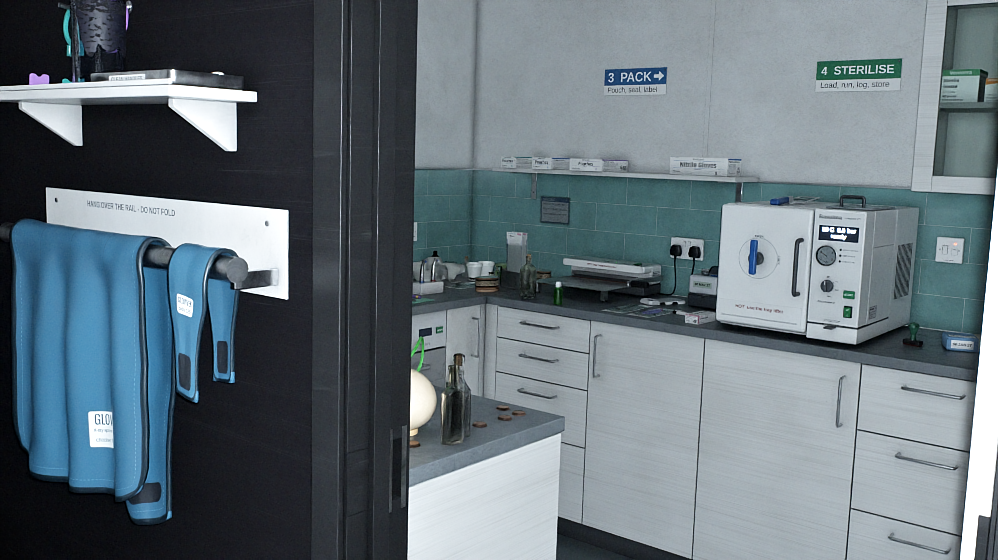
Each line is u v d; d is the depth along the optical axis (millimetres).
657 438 3318
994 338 938
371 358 1378
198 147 1538
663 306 3600
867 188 3373
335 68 1298
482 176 4492
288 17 1371
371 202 1351
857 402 2867
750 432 3094
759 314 3052
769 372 3036
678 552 3301
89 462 1621
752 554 3125
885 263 3014
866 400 2849
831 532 2949
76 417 1611
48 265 1657
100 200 1737
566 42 4139
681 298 3822
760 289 3044
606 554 3539
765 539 3091
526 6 4260
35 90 1561
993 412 944
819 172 3484
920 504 2774
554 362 3547
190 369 1386
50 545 1989
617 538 3543
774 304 3018
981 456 954
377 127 1332
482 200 4504
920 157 2960
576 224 4174
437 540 1738
